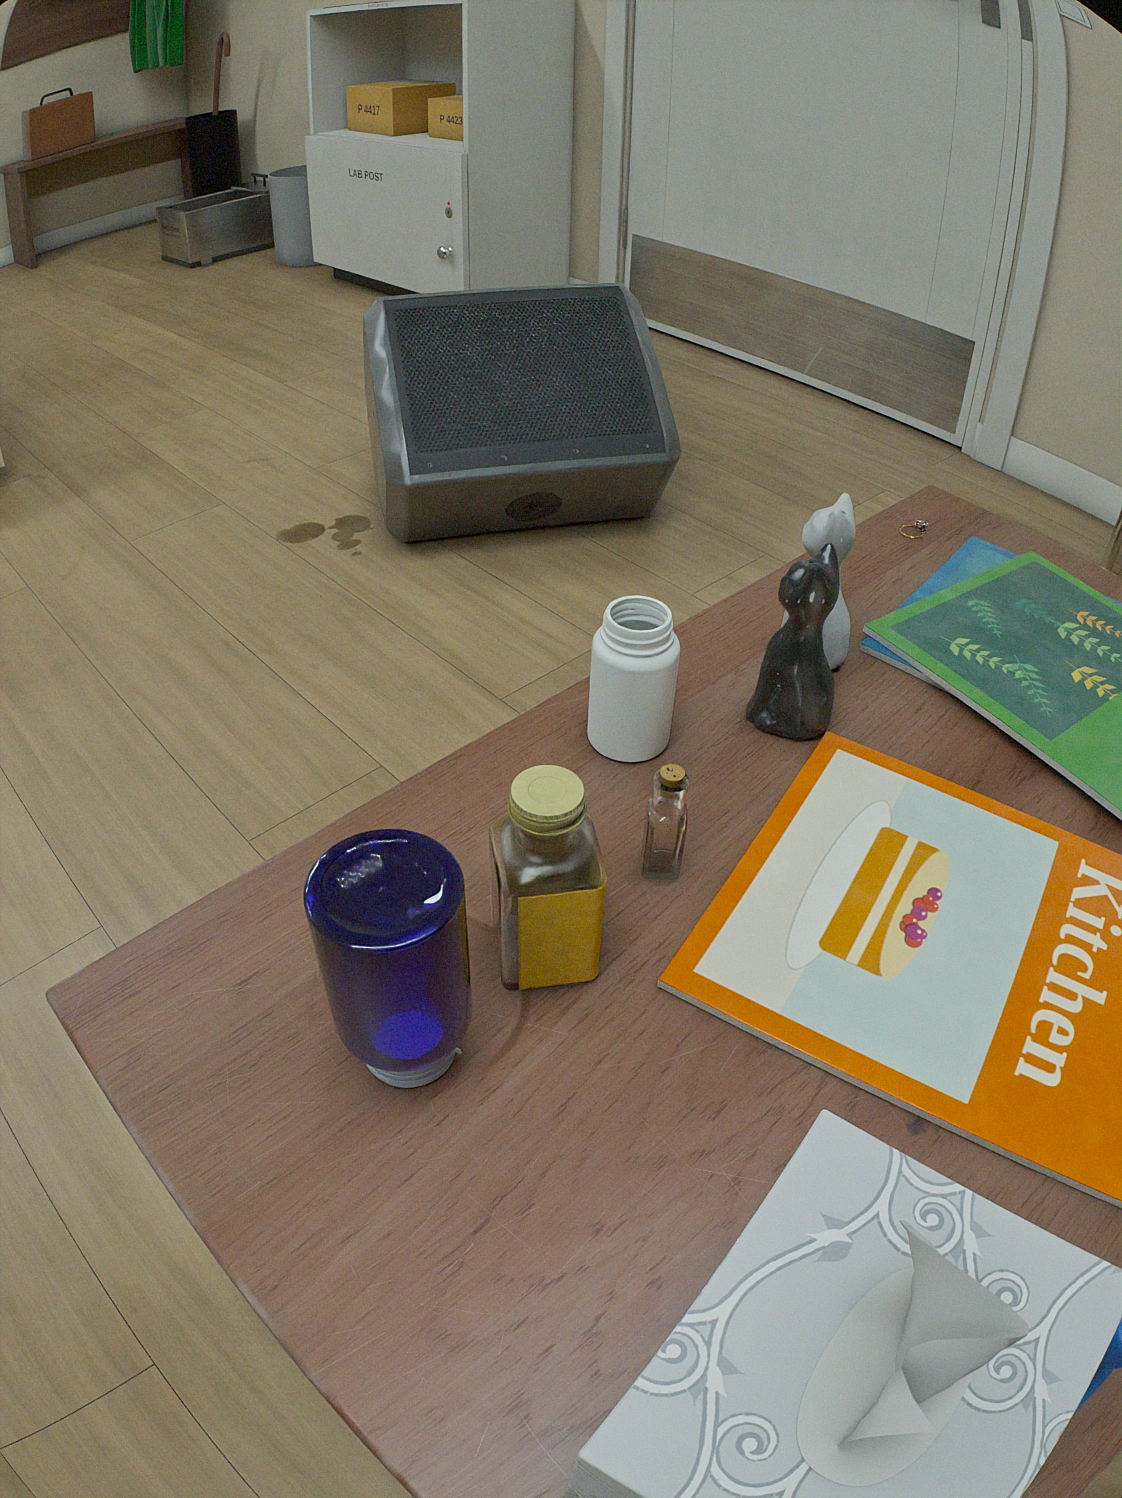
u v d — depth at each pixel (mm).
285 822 1137
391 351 1459
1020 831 521
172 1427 643
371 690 1318
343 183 2453
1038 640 647
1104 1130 385
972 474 1865
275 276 2840
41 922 1017
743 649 649
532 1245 363
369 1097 410
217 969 456
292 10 2727
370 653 1378
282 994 447
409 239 2374
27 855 1088
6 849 1093
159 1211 787
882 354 1973
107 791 1169
